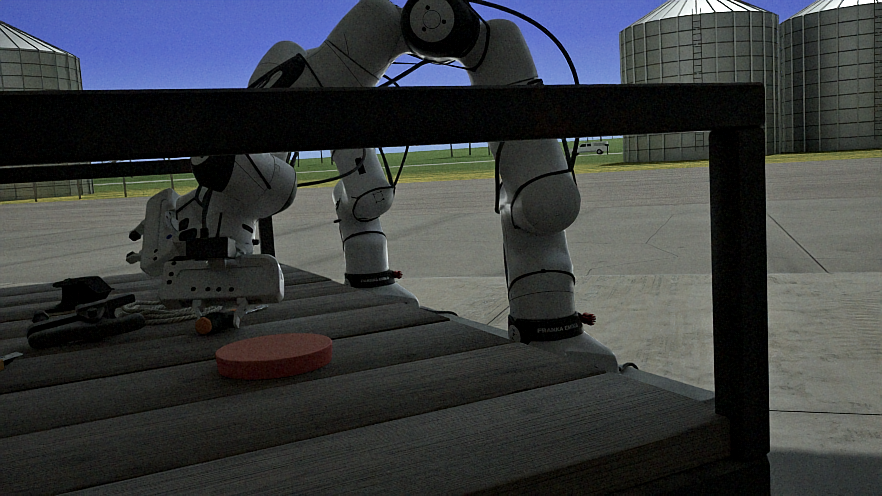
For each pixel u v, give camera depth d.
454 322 1.215
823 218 7.951
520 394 0.818
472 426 0.729
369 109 0.513
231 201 1.329
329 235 9.543
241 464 0.669
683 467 0.686
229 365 0.955
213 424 0.784
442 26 1.163
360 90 0.510
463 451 0.667
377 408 0.804
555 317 1.267
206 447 0.719
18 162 0.425
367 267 1.935
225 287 1.267
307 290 1.630
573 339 1.285
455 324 1.199
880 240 6.020
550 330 1.261
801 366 2.780
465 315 4.068
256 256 1.285
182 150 0.461
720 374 0.714
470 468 0.630
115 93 0.443
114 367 1.048
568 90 0.585
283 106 0.487
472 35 1.197
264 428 0.762
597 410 0.752
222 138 0.471
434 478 0.614
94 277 1.619
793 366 2.786
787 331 3.304
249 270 1.286
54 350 1.184
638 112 0.617
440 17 1.159
